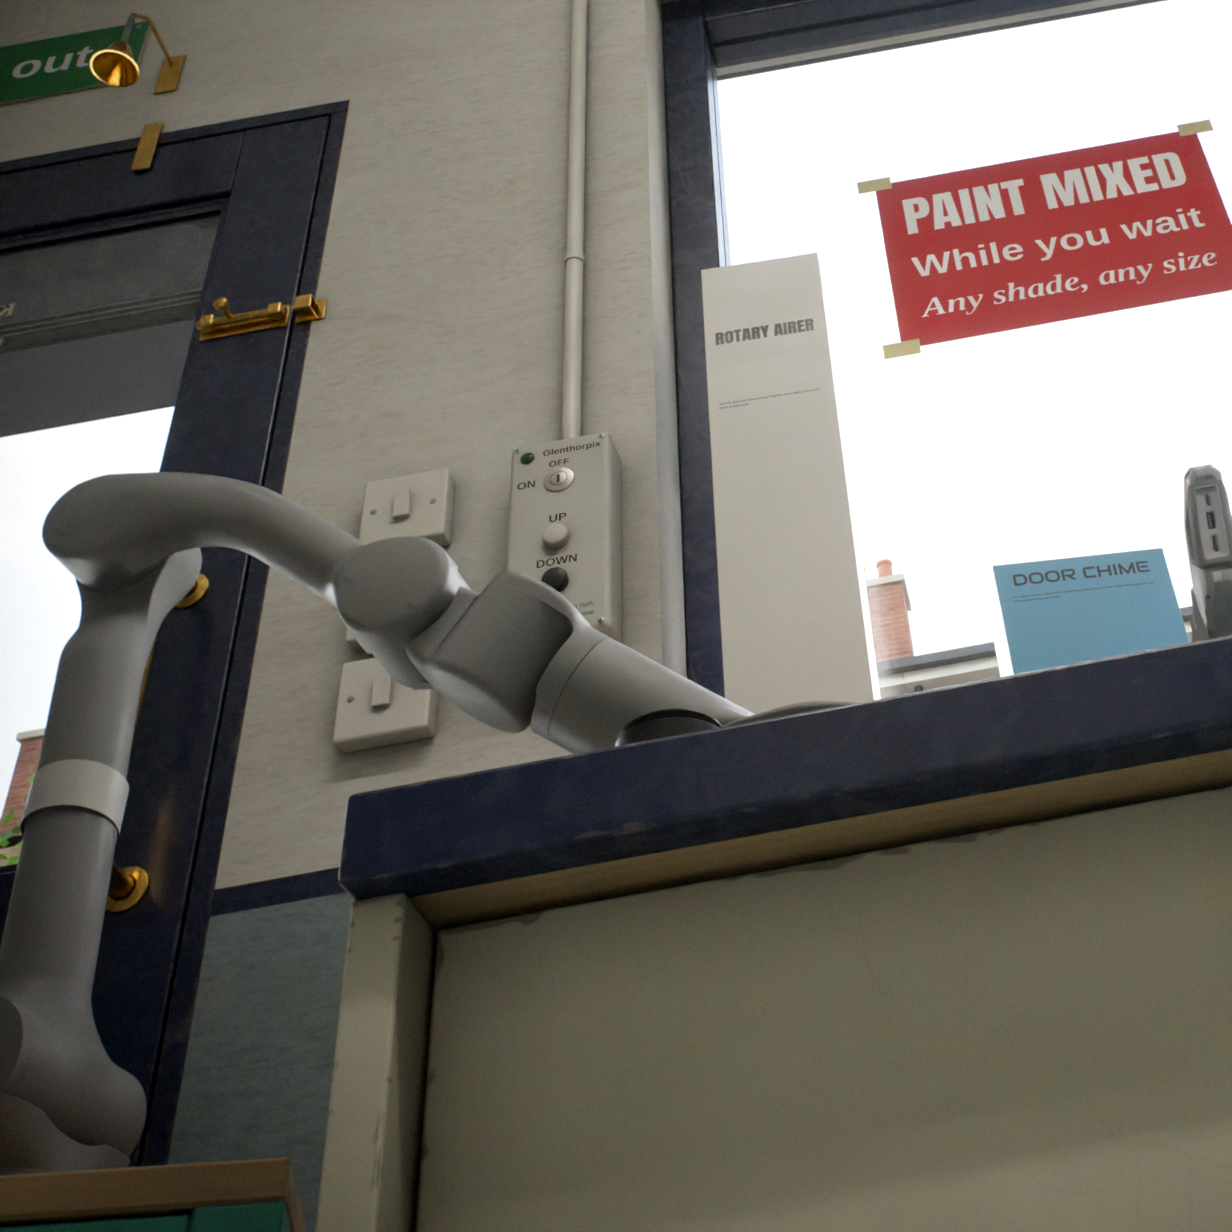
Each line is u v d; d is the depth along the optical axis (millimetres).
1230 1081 528
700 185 2072
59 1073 771
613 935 586
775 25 2334
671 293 1944
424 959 585
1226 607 871
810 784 572
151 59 2223
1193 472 923
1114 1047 540
